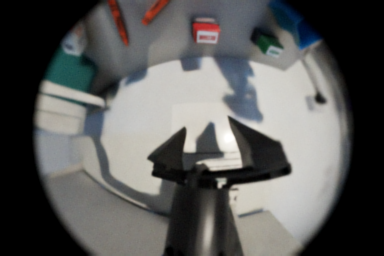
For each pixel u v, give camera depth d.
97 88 0.193
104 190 0.165
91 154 0.214
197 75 0.175
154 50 0.138
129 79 0.205
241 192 0.144
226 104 0.162
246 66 0.164
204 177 0.061
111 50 0.089
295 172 0.122
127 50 0.111
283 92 0.145
